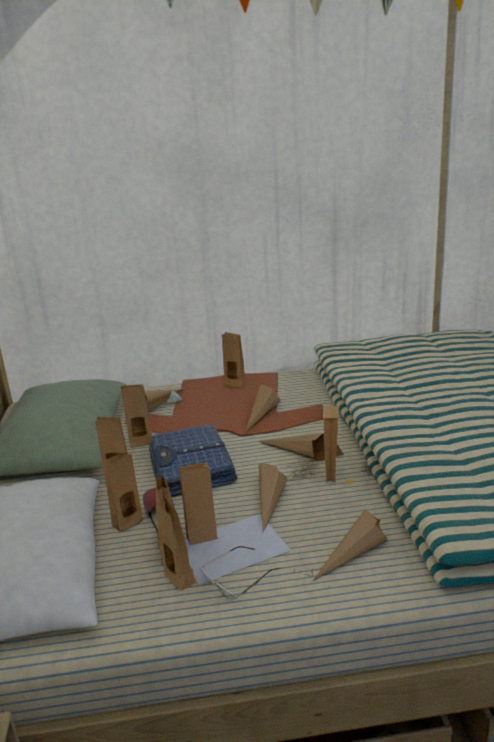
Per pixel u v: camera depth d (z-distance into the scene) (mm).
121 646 1387
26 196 2370
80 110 2288
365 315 2729
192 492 1620
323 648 1414
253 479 1917
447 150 2492
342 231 2564
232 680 1417
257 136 2397
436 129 2456
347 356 2379
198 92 2312
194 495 1624
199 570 1578
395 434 1868
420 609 1432
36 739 1368
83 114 2294
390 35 2309
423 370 2224
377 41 2311
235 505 1809
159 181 2412
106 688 1380
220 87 2311
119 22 2190
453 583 1440
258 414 2213
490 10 2319
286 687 1423
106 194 2403
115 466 1665
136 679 1381
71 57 2218
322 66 2327
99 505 1848
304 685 1425
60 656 1373
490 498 1581
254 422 2192
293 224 2529
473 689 1477
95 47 2212
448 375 2181
